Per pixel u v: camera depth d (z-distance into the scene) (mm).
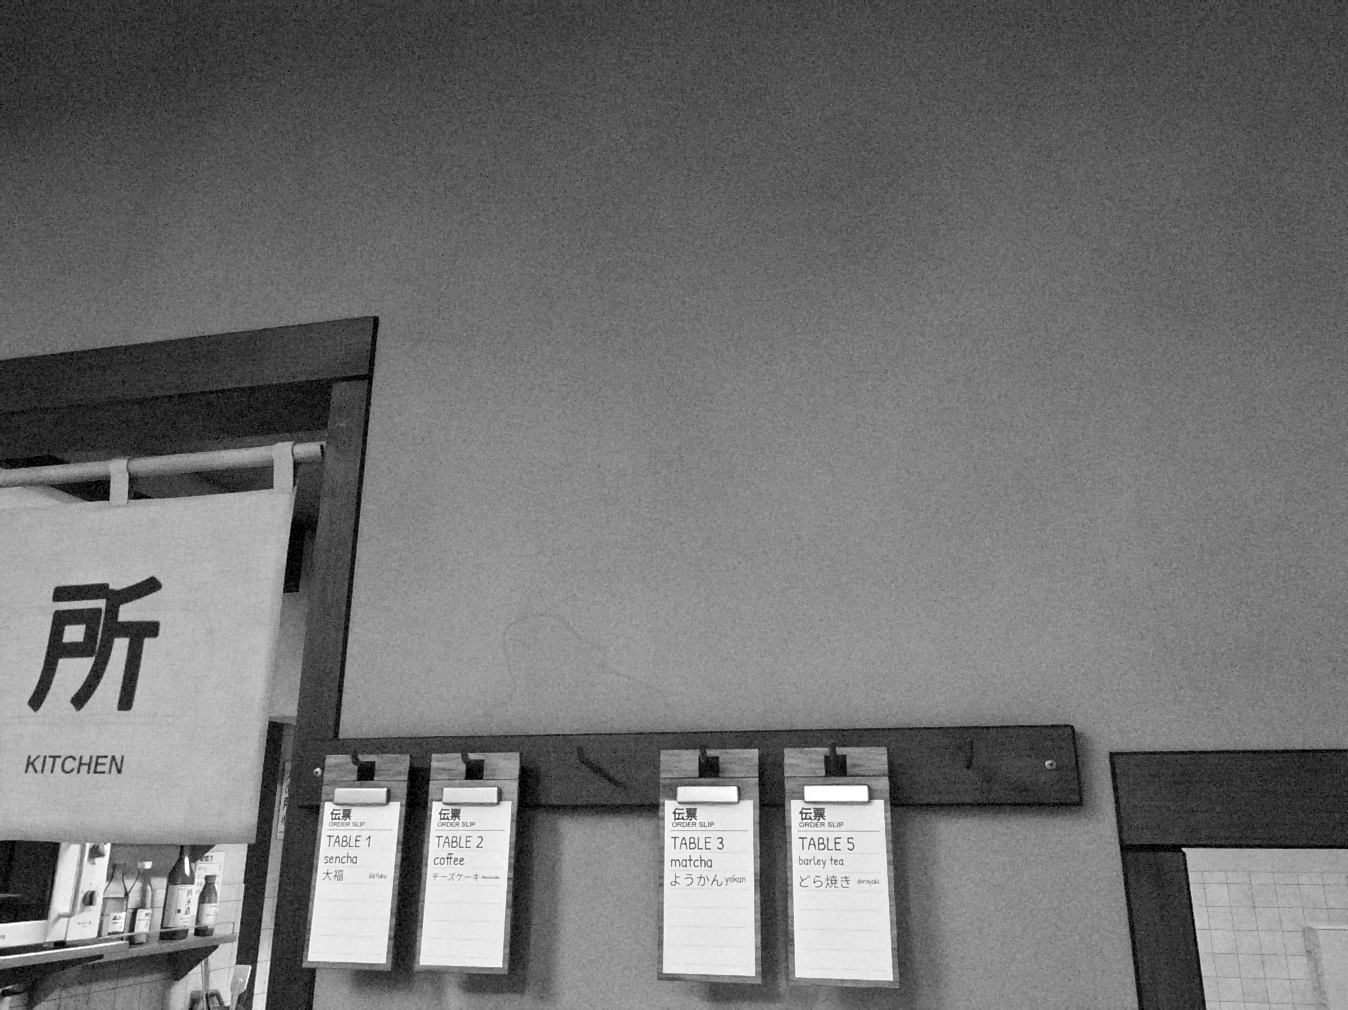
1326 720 787
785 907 838
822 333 975
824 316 979
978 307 946
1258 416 862
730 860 815
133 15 1323
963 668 859
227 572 1121
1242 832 774
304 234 1155
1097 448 885
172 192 1219
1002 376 923
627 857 878
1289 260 893
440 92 1168
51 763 1102
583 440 1001
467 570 990
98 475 1190
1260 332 881
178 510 1157
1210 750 799
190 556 1137
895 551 900
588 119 1109
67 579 1166
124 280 1197
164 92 1270
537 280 1066
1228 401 871
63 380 1169
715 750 844
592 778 884
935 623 875
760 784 851
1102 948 778
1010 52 1014
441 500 1018
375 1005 892
